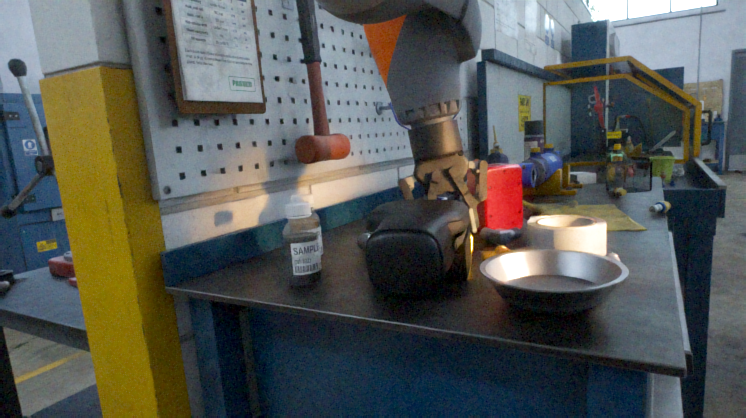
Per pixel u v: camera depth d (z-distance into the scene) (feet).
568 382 1.609
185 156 2.286
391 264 1.740
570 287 1.681
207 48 2.234
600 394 1.383
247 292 2.012
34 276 3.848
